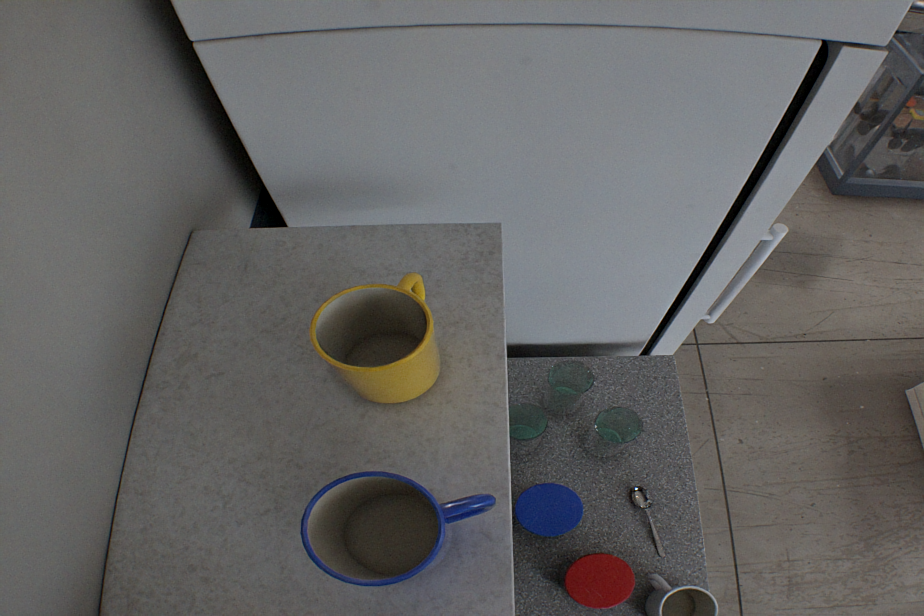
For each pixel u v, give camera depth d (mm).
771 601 1566
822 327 2099
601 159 604
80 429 387
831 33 433
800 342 2064
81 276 397
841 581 1587
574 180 638
